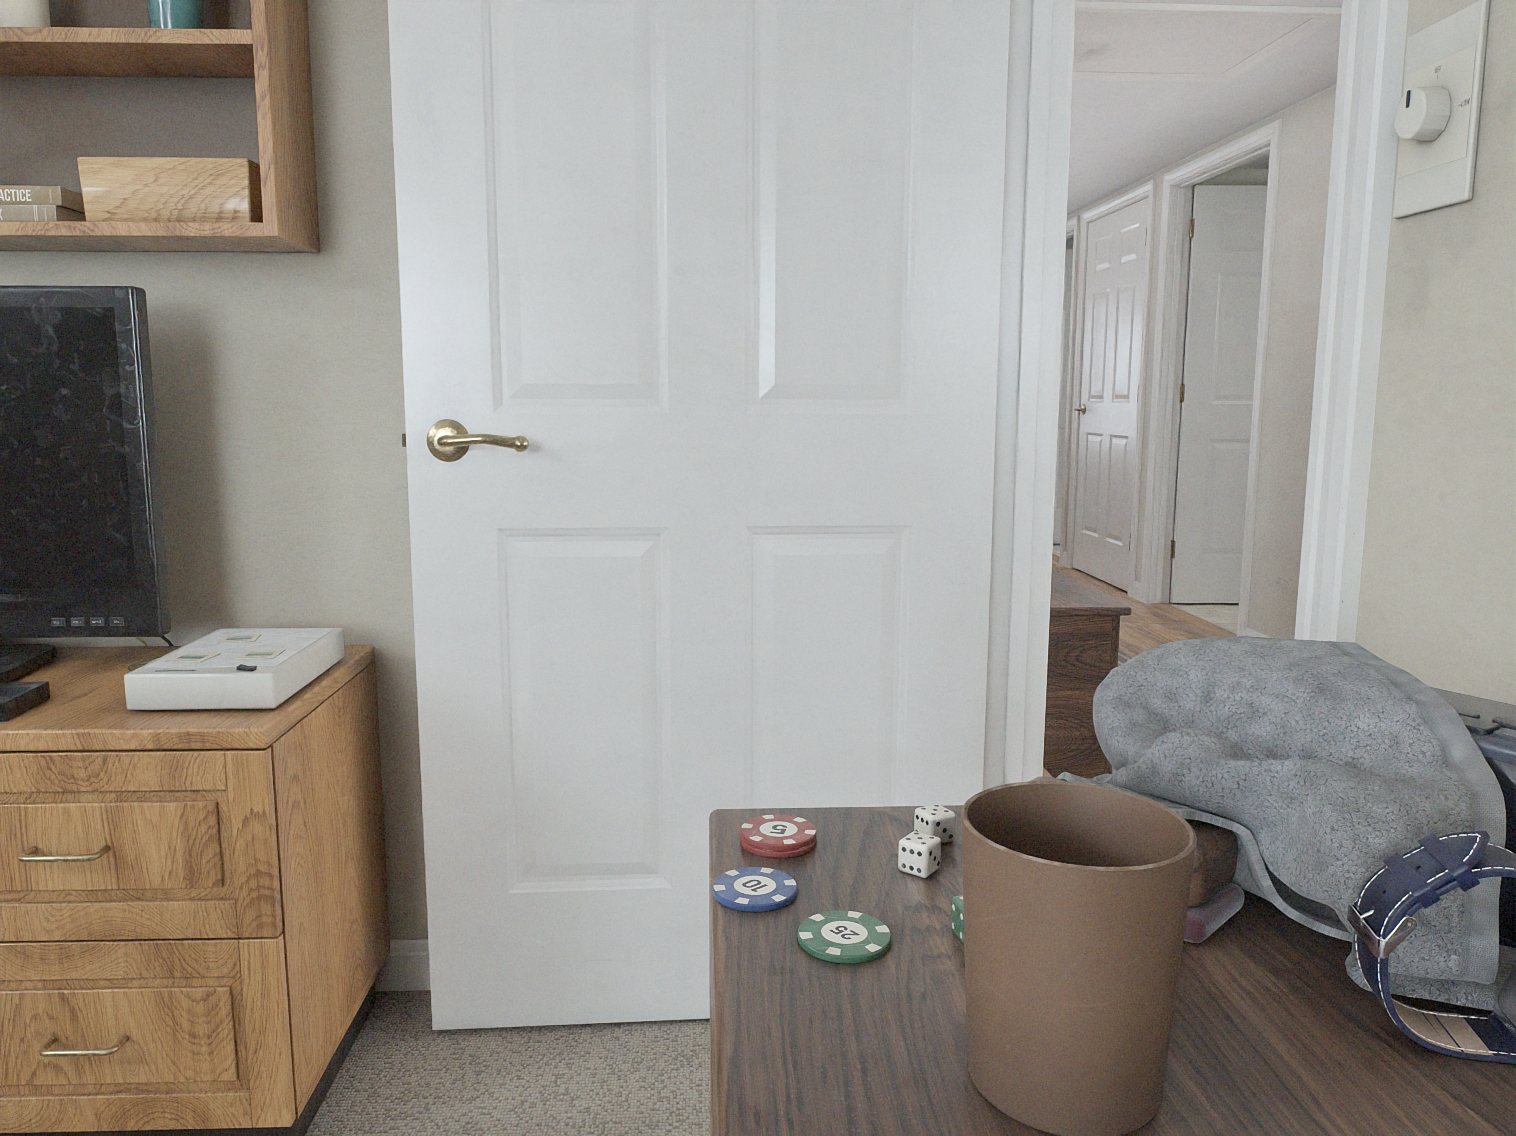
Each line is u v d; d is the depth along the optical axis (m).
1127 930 0.310
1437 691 0.502
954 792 1.731
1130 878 0.307
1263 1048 0.371
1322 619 0.767
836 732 1.702
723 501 1.633
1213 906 0.450
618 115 1.542
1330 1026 0.384
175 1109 1.383
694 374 1.602
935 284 1.611
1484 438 0.629
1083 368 6.271
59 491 1.521
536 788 1.676
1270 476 4.219
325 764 1.527
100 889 1.339
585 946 1.720
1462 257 0.646
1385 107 0.703
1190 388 5.180
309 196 1.638
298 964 1.419
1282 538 4.134
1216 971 0.421
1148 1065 0.324
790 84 1.554
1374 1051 0.369
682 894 1.720
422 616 1.622
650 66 1.540
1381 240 0.715
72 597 1.544
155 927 1.346
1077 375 6.333
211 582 1.754
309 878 1.461
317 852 1.492
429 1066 1.647
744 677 1.676
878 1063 0.363
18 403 1.501
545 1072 1.633
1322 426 0.776
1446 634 0.662
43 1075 1.370
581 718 1.666
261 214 1.562
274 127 1.502
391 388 1.722
